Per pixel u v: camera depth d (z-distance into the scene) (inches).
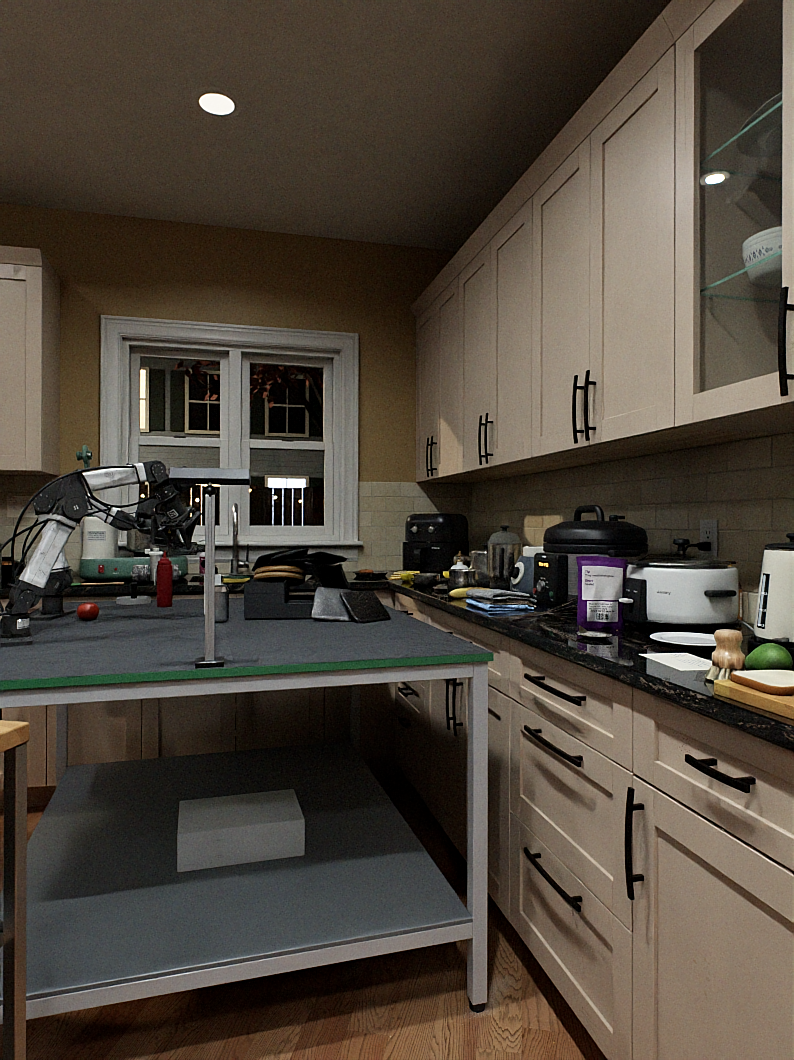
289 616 85.50
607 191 73.69
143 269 133.30
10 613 68.73
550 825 61.86
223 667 57.16
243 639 70.93
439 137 105.20
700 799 42.34
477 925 63.89
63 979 54.98
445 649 65.59
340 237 142.10
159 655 62.26
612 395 72.62
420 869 72.60
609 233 73.28
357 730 114.50
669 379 62.78
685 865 44.17
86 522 118.24
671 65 62.64
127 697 55.24
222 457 138.79
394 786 118.86
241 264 137.90
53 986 54.15
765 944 37.61
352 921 63.09
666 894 46.06
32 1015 53.25
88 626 79.53
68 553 129.74
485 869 64.13
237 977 57.68
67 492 71.79
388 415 145.39
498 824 74.43
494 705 74.84
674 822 44.79
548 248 87.18
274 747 111.96
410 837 80.00
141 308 133.20
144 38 83.86
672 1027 45.40
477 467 110.75
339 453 143.70
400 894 67.70
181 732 112.34
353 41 84.29
